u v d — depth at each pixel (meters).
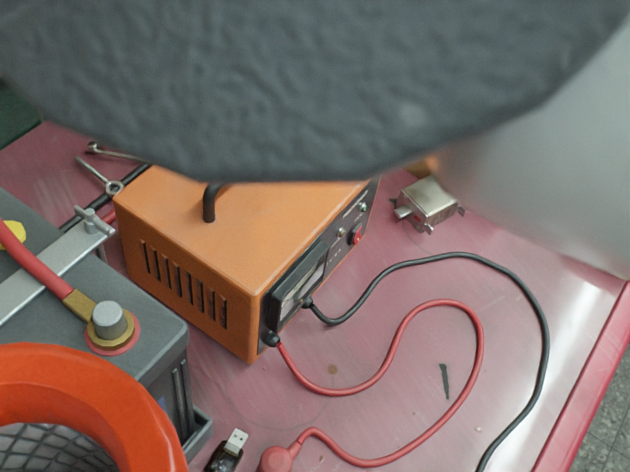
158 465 0.169
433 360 0.614
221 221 0.527
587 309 0.667
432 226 0.706
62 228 0.645
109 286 0.410
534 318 0.653
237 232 0.522
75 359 0.184
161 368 0.395
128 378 0.182
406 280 0.664
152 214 0.524
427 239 0.699
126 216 0.534
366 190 0.584
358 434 0.564
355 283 0.656
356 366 0.602
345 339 0.617
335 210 0.547
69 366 0.183
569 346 0.638
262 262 0.508
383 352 0.613
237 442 0.542
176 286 0.563
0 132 0.699
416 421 0.576
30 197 0.676
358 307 0.634
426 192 0.699
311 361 0.600
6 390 0.179
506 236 0.713
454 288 0.665
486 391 0.601
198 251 0.508
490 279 0.676
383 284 0.658
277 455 0.492
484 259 0.683
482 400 0.595
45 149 0.717
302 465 0.543
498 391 0.602
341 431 0.564
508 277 0.680
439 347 0.623
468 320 0.644
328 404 0.577
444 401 0.590
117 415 0.176
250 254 0.511
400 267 0.669
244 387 0.578
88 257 0.421
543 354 0.625
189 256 0.510
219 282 0.508
